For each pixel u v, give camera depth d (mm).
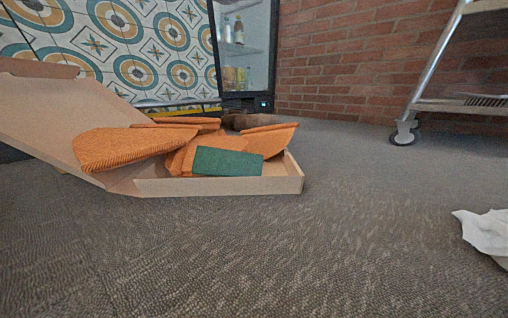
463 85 851
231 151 382
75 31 554
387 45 941
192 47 824
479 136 892
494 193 412
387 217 335
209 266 243
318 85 1253
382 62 987
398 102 1029
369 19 933
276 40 1235
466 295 209
